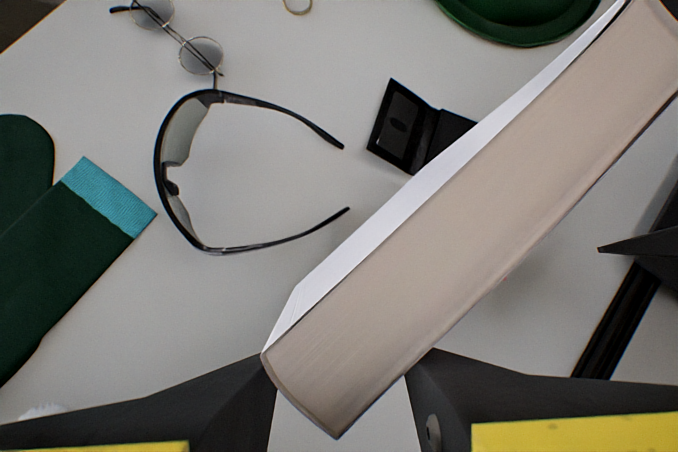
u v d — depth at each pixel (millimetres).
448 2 419
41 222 328
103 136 354
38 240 325
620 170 401
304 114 379
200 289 334
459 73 406
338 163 371
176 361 320
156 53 376
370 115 386
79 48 369
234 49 386
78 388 308
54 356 311
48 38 368
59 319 316
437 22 417
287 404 322
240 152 364
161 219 343
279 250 348
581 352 356
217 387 70
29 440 52
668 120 421
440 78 403
